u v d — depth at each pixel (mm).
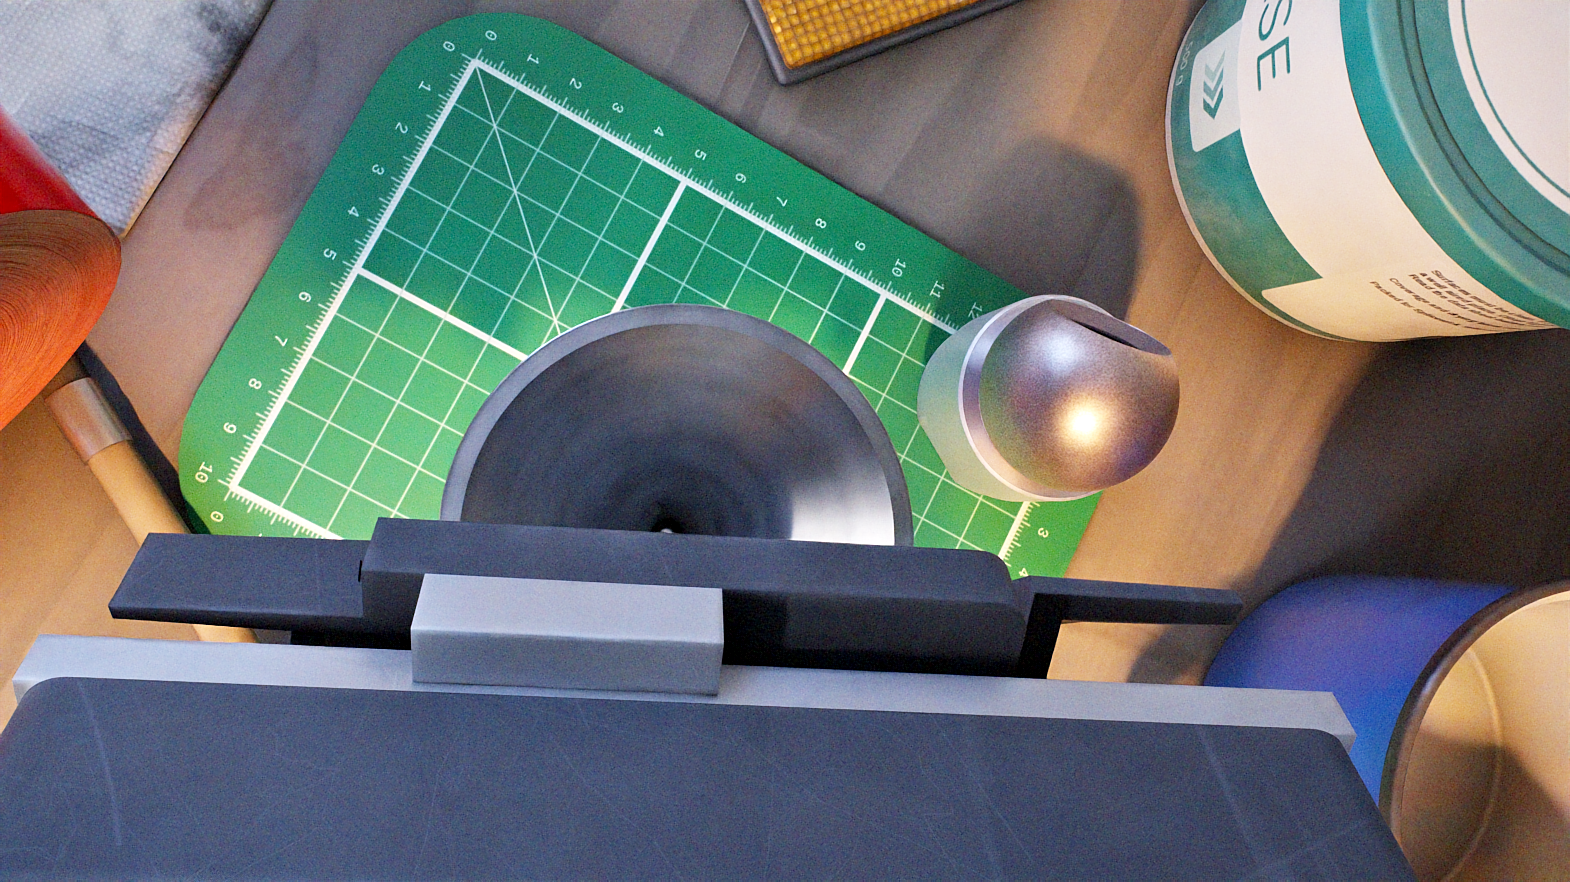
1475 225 237
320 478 282
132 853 86
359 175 287
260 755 94
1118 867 95
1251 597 326
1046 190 321
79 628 274
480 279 291
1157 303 325
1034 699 109
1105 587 122
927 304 311
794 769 99
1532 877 310
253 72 287
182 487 277
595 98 298
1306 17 263
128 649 103
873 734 103
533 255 293
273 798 91
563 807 94
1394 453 336
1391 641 268
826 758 100
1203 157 309
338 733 97
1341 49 251
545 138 295
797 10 302
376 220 287
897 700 107
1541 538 343
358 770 94
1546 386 346
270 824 90
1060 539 314
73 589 274
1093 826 98
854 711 105
